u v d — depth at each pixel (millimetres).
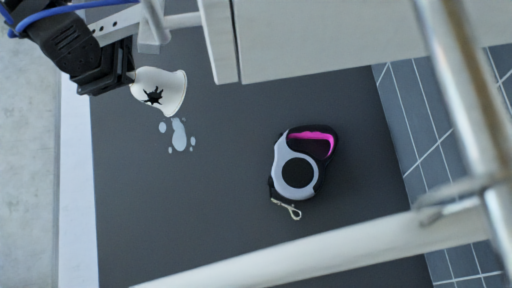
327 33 347
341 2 314
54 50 535
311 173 922
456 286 781
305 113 1005
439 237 218
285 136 949
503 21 375
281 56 367
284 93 1021
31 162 1051
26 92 1110
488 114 143
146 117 1003
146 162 969
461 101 148
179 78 758
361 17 335
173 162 969
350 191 947
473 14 357
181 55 1054
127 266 899
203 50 1058
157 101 746
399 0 323
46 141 1068
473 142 144
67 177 1614
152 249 909
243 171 962
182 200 942
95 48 576
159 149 979
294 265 230
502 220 135
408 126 879
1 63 1137
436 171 786
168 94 745
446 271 812
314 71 400
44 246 988
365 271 894
